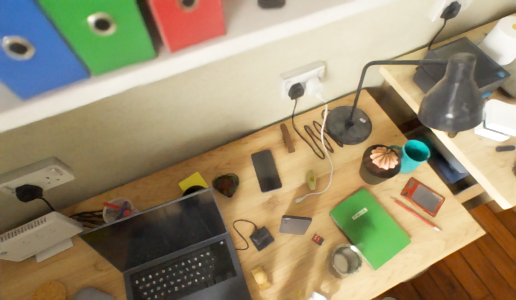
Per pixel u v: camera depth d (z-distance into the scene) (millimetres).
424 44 1072
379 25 861
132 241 710
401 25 909
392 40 957
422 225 861
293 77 836
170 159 967
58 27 254
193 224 750
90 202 904
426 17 933
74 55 281
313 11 359
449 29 1061
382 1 392
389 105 1418
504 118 809
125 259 748
